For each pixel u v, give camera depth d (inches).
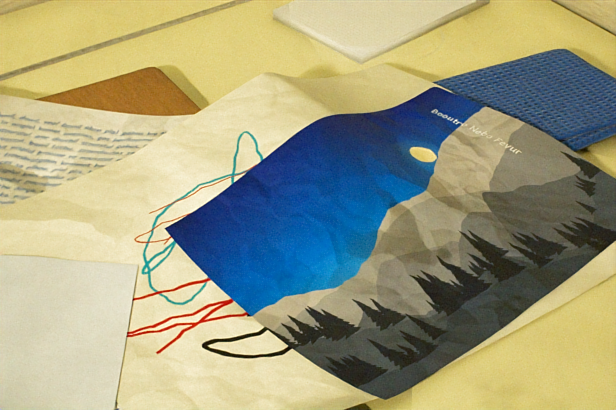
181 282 25.75
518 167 28.70
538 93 31.01
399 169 27.68
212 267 25.97
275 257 26.14
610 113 30.25
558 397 23.69
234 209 26.74
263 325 25.12
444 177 28.14
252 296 25.60
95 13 35.11
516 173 28.58
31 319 24.74
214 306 25.41
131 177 27.90
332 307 25.43
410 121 29.67
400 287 25.81
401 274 26.01
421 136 29.20
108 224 26.70
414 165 28.12
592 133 29.81
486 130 29.52
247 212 26.70
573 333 25.03
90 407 23.43
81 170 28.82
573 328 25.14
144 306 25.31
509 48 33.45
